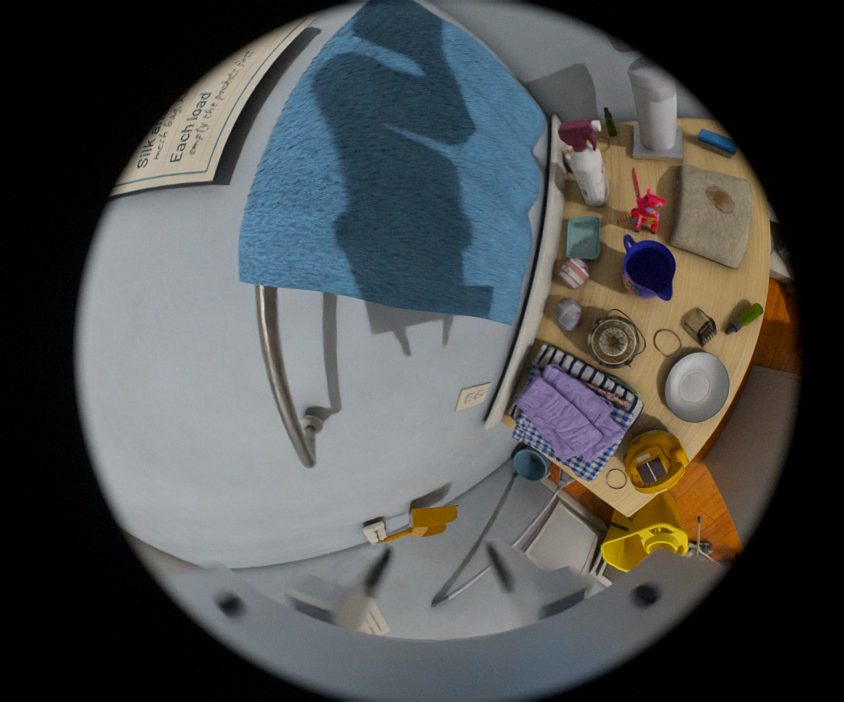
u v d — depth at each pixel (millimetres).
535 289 365
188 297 68
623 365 231
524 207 159
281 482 209
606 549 359
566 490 953
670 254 107
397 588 364
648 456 153
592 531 574
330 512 321
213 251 73
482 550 600
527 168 120
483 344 381
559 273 341
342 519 365
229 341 117
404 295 120
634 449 192
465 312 163
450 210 103
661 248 119
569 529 643
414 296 125
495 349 418
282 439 194
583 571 339
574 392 290
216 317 99
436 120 62
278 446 192
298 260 70
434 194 90
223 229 72
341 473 291
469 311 164
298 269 73
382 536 528
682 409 138
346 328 204
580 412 273
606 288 281
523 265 181
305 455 128
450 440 484
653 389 201
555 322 404
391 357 261
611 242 244
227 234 77
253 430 160
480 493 993
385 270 101
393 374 275
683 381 143
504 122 80
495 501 932
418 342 279
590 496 777
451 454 537
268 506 199
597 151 119
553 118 164
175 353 68
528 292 412
